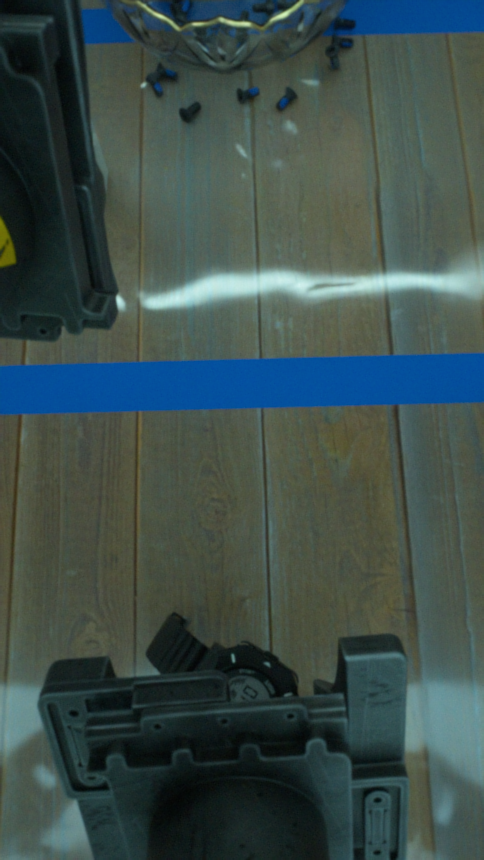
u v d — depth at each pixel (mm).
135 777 205
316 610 419
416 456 442
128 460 445
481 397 451
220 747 208
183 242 484
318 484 438
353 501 435
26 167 175
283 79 518
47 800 395
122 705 218
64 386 459
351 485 438
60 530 434
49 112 166
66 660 227
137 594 423
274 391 455
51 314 209
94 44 530
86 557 430
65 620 420
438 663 409
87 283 208
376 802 239
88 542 432
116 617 420
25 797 395
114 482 442
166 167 500
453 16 530
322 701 210
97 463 445
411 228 484
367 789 238
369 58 522
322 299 471
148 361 462
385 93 513
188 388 457
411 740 399
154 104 515
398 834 248
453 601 418
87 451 447
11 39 158
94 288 223
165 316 470
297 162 499
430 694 405
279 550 428
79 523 435
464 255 477
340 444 445
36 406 456
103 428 451
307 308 470
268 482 439
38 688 410
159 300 473
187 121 507
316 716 205
